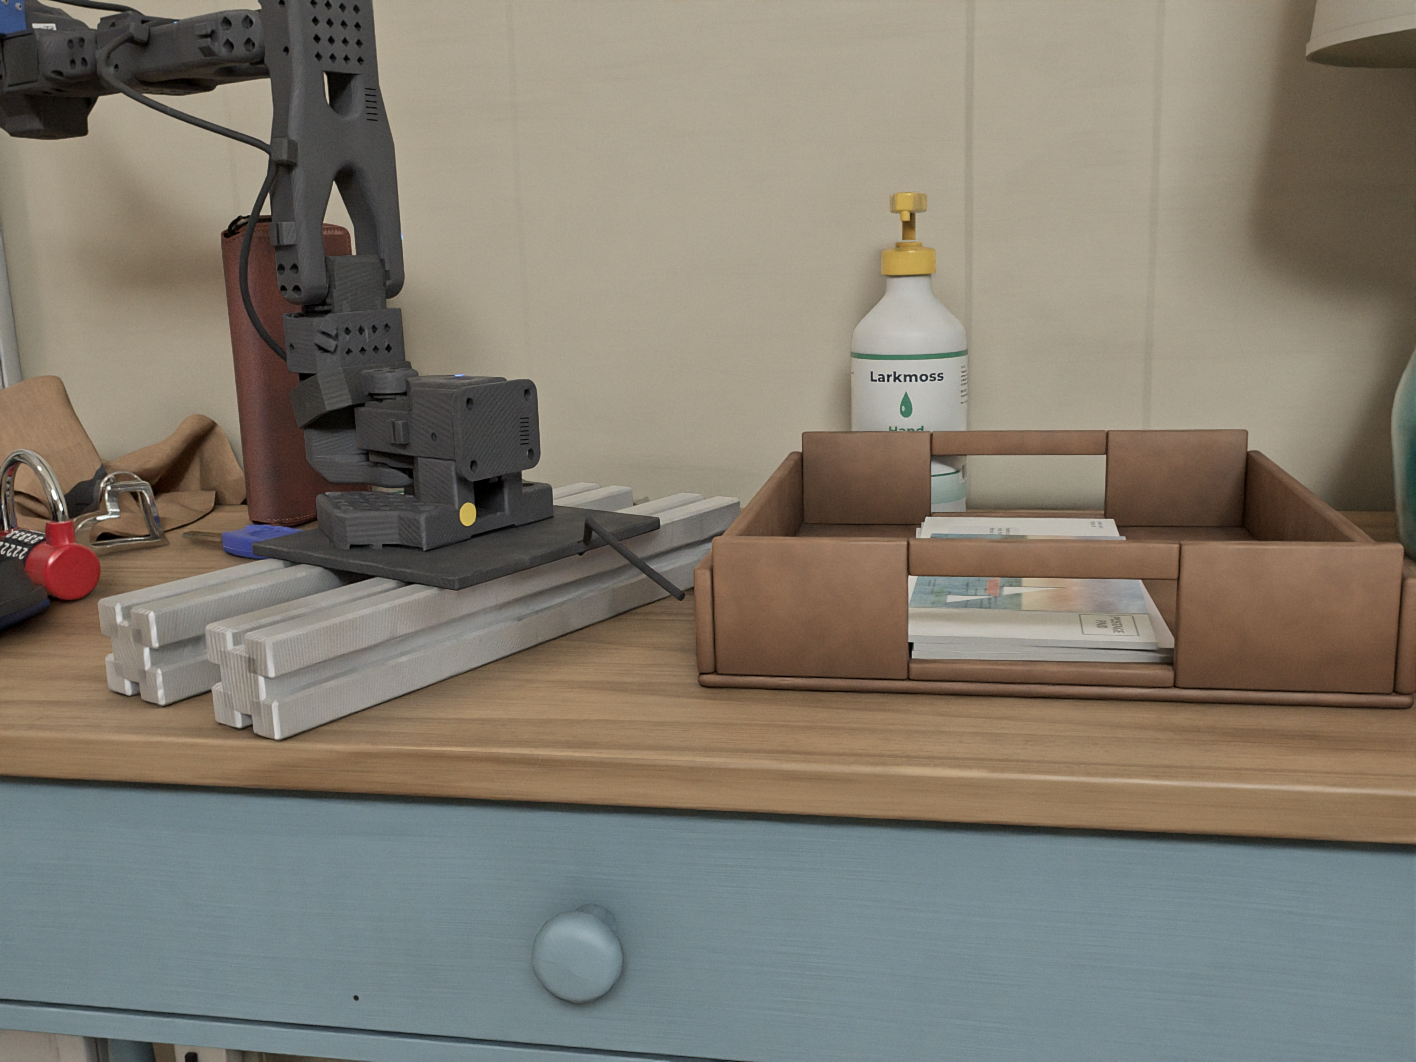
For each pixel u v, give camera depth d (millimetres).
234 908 547
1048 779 457
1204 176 846
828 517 827
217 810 539
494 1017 535
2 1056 1151
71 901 561
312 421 666
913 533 796
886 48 866
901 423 814
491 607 593
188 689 560
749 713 523
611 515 672
